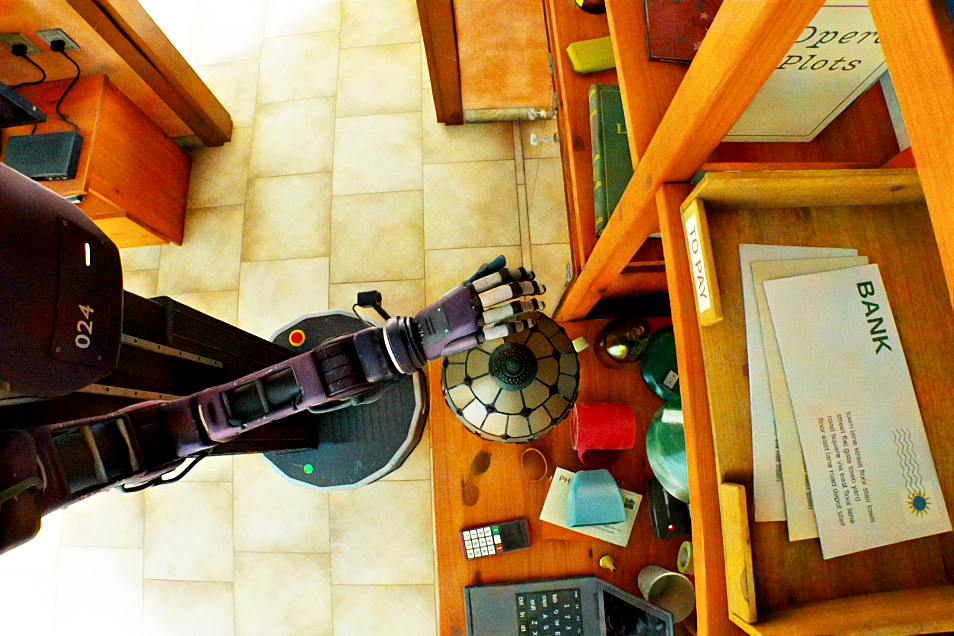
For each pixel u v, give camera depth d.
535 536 0.895
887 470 0.364
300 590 1.575
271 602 1.569
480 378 0.660
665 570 0.811
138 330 0.734
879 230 0.411
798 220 0.415
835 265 0.402
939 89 0.150
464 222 1.815
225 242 1.832
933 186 0.156
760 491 0.369
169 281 1.808
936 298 0.397
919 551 0.356
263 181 1.878
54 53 1.367
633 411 0.862
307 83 1.962
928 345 0.389
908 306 0.396
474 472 0.922
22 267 0.332
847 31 0.342
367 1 2.040
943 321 0.393
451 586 0.881
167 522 1.630
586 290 0.789
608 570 0.877
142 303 0.753
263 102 1.952
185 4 2.081
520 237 1.798
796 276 0.398
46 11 1.225
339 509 1.627
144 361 0.739
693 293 0.410
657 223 0.524
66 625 1.564
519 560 0.887
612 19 0.534
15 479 0.325
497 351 0.653
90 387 0.604
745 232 0.414
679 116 0.372
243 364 1.070
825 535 0.356
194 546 1.612
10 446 0.327
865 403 0.375
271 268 1.804
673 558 0.877
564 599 0.852
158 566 1.600
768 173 0.364
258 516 1.628
